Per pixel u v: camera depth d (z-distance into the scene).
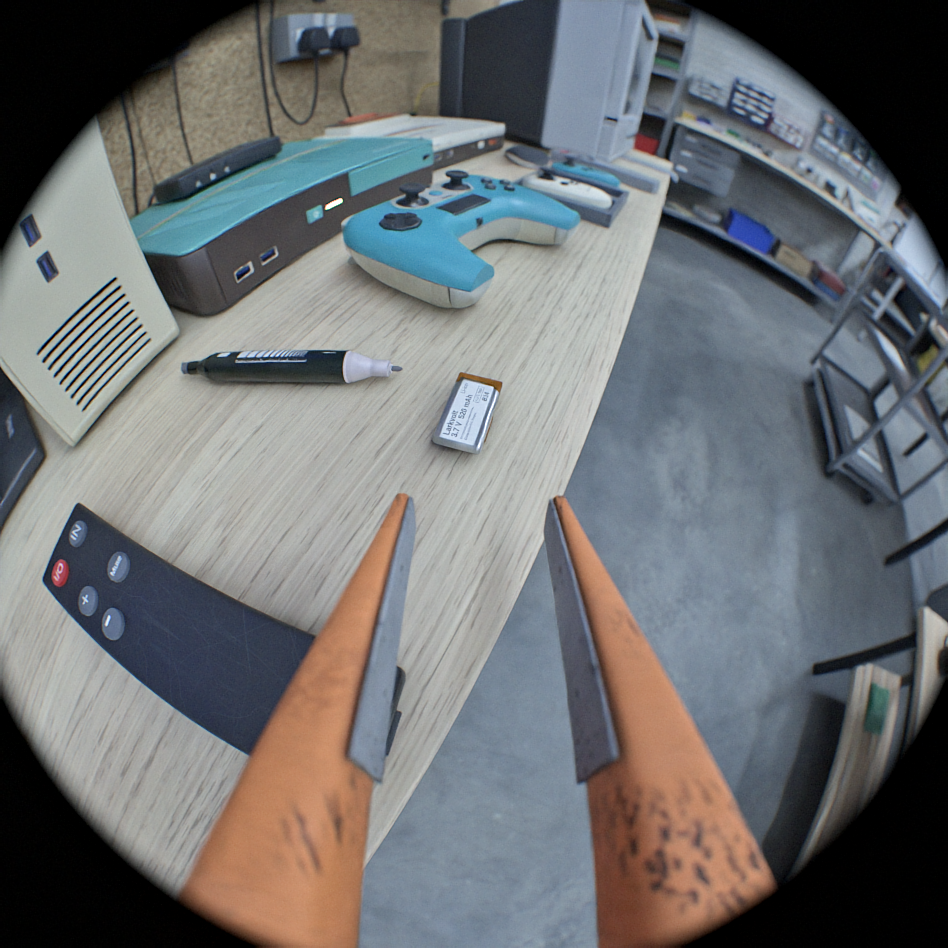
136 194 0.252
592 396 0.178
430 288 0.187
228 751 0.090
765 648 0.787
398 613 0.078
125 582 0.098
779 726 0.661
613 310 0.221
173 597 0.099
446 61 0.428
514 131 0.497
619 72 0.318
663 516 0.997
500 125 0.426
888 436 1.320
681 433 1.162
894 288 1.369
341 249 0.250
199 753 0.087
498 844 0.558
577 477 1.050
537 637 0.820
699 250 2.105
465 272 0.175
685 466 1.092
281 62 0.298
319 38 0.269
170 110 0.223
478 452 0.148
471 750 0.680
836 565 0.915
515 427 0.165
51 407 0.117
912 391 0.610
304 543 0.133
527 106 0.442
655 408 1.213
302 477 0.147
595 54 0.306
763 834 0.484
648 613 0.852
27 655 0.083
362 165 0.238
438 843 0.555
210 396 0.169
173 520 0.132
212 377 0.165
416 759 0.097
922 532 0.988
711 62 1.186
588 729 0.052
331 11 0.269
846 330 1.935
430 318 0.203
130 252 0.126
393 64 0.469
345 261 0.239
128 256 0.126
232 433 0.157
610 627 0.061
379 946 0.365
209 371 0.162
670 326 1.495
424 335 0.195
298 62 0.321
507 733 0.702
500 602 0.126
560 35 0.296
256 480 0.145
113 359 0.147
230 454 0.151
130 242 0.123
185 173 0.211
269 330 0.196
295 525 0.136
